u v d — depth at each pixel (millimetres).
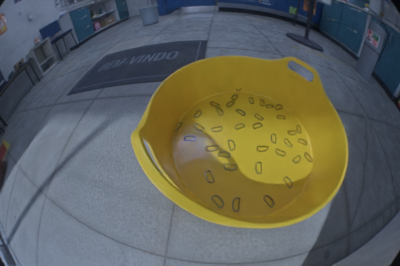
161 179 142
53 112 533
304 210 153
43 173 310
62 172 317
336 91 482
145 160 155
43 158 351
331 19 1153
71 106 530
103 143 379
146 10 1337
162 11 2080
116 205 270
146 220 252
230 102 437
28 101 817
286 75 357
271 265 172
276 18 1902
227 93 464
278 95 412
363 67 601
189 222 249
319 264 136
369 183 205
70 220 230
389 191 140
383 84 580
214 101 444
